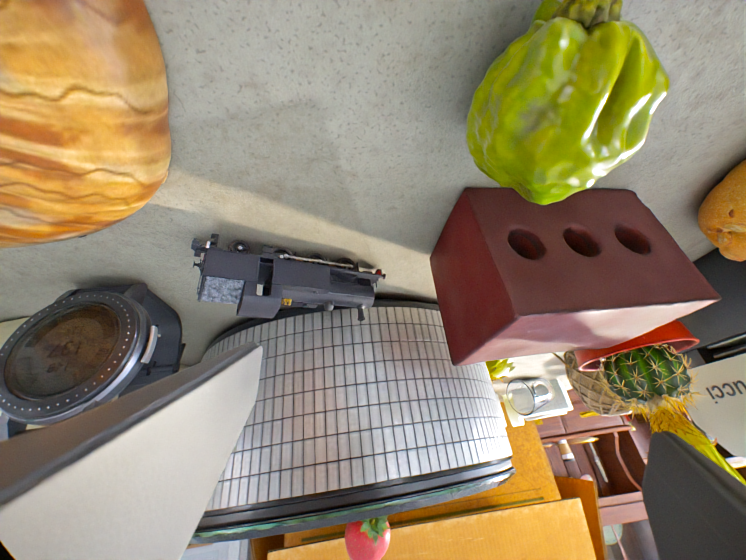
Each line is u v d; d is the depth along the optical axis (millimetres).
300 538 695
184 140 90
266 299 118
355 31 73
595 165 63
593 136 63
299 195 113
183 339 202
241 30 70
